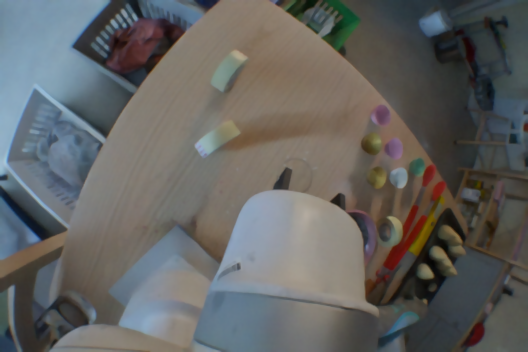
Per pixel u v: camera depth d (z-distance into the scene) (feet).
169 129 0.840
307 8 3.030
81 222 0.785
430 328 3.102
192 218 0.924
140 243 0.879
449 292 3.249
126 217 0.846
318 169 1.034
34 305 1.277
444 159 4.658
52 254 0.760
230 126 0.754
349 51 3.511
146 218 0.871
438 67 4.211
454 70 4.434
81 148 2.255
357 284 0.264
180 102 0.832
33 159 2.185
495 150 4.316
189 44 0.790
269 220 0.292
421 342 3.077
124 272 0.875
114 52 2.350
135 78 2.717
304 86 0.951
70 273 0.790
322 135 1.011
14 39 1.516
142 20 2.149
